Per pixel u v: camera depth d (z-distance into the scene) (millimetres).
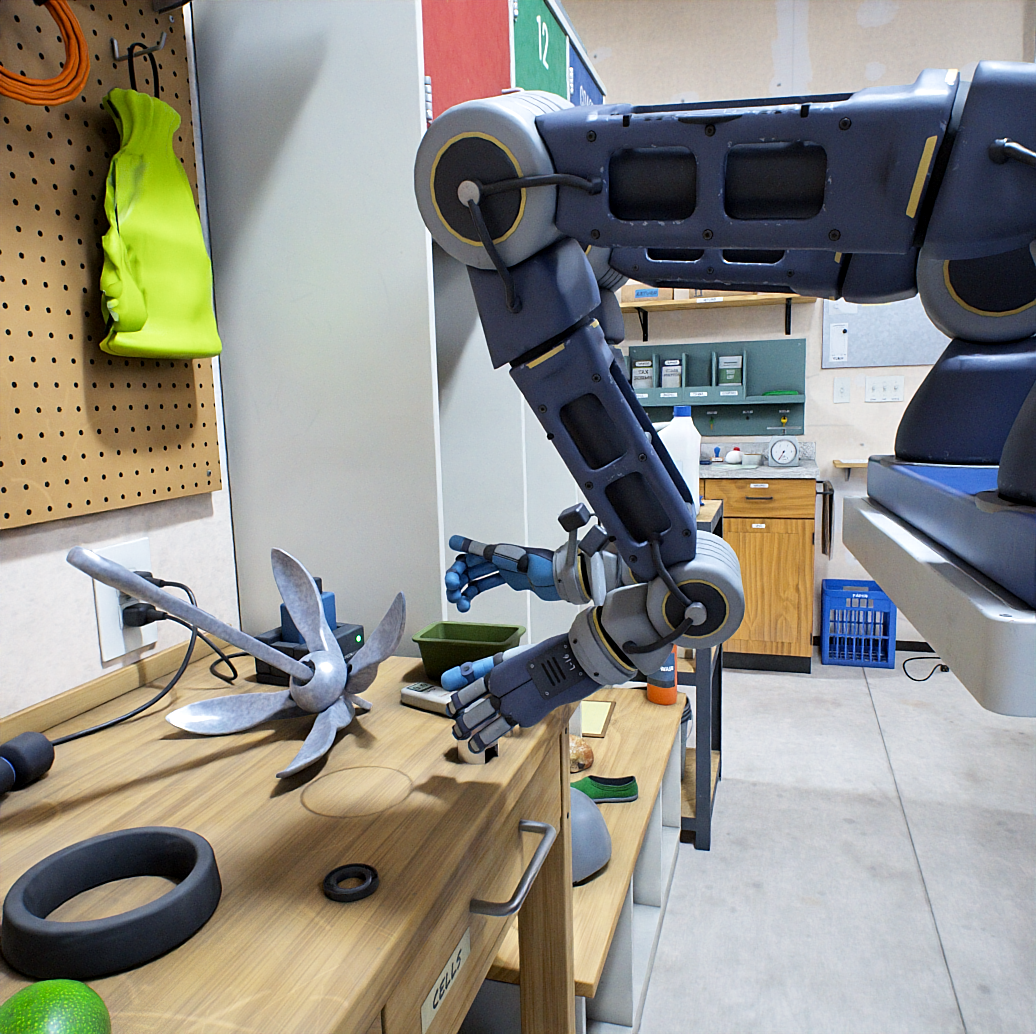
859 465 3673
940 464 645
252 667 1070
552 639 674
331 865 608
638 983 1654
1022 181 392
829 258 679
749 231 461
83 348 905
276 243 1099
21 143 827
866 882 2099
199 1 1081
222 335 1144
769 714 3200
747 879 2126
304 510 1146
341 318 1088
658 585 604
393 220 1047
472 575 901
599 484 589
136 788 740
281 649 987
